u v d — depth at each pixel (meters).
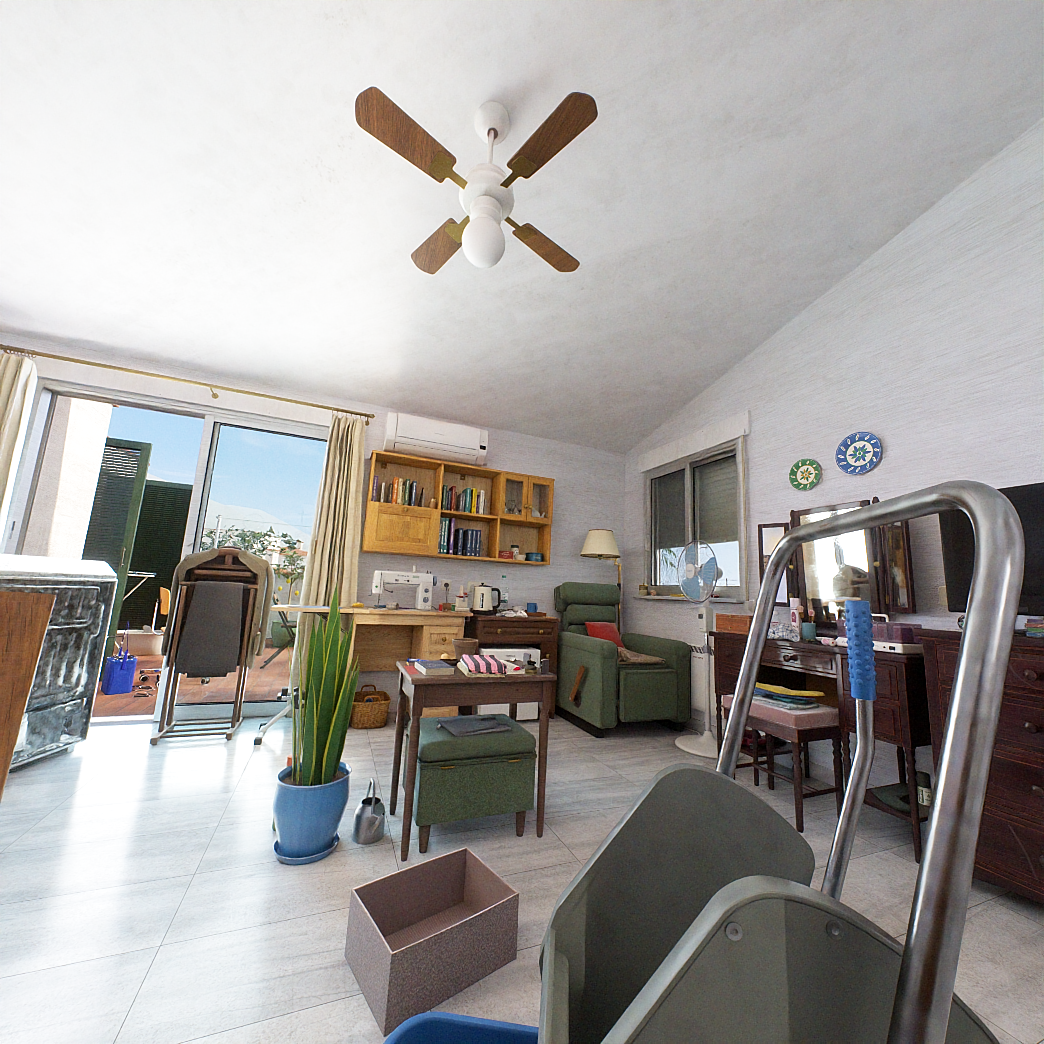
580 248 2.353
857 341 2.476
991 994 1.094
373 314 2.708
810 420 2.681
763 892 0.296
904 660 1.732
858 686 0.409
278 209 2.110
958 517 1.795
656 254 2.402
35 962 1.047
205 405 3.087
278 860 1.472
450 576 3.603
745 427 3.090
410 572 3.178
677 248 2.373
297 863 1.454
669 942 0.480
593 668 3.005
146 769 2.112
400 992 0.942
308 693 1.532
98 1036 0.888
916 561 2.115
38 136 1.807
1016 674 1.437
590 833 1.743
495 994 1.025
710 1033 0.286
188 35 1.551
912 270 2.263
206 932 1.161
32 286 2.444
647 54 1.641
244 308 2.632
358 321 2.754
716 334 2.967
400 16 1.526
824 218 2.249
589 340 2.975
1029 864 1.368
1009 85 1.767
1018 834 1.395
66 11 1.487
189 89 1.687
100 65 1.615
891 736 1.761
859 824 1.928
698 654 3.190
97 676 2.375
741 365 3.209
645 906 0.488
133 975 1.026
